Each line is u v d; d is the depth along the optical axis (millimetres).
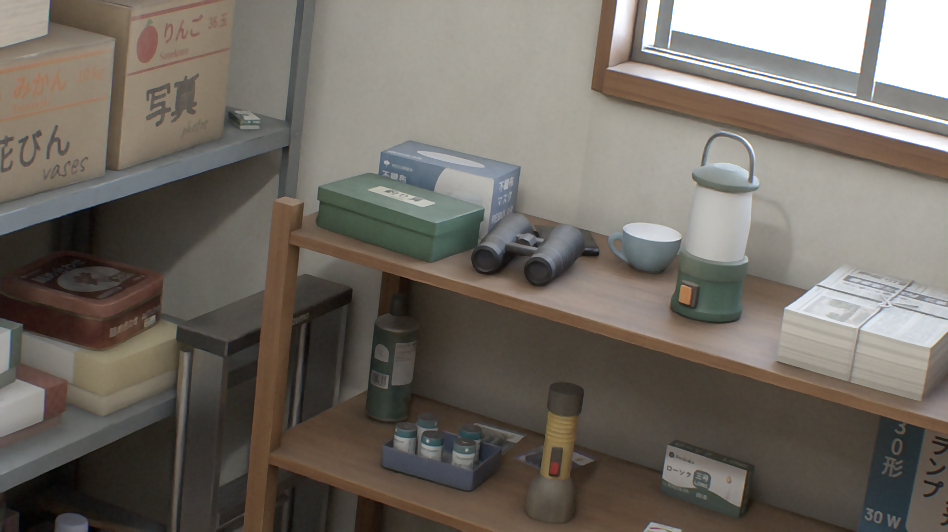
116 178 3357
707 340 3167
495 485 3518
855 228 3425
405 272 3334
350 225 3429
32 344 3577
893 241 3398
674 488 3554
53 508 4058
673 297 3282
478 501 3449
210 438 3596
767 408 3565
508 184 3544
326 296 3802
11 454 3339
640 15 3609
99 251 4175
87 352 3538
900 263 3400
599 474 3612
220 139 3645
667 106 3509
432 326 3844
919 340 3029
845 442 3509
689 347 3130
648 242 3411
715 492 3515
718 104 3465
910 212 3375
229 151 3618
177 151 3538
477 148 3726
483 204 3501
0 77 3092
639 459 3700
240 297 4033
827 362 3076
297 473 3515
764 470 3591
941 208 3348
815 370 3087
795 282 3494
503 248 3346
